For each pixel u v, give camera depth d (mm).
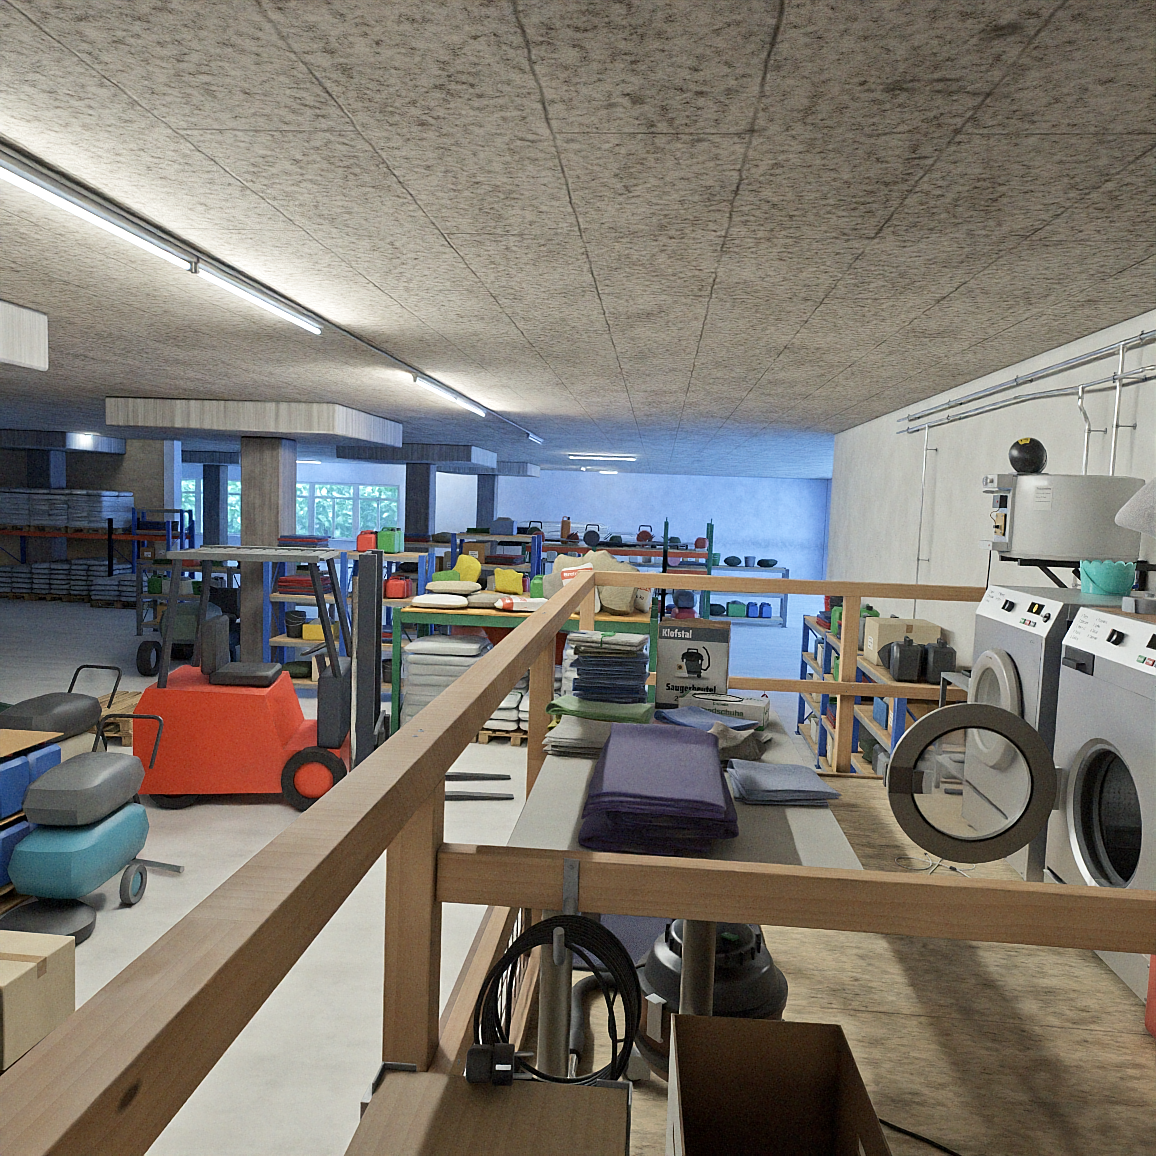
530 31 2050
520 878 1351
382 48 2155
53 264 4437
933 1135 1977
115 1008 627
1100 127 2455
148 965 683
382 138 2696
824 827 1791
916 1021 2412
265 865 870
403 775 1164
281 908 789
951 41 2033
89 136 2779
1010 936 1301
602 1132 847
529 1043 2249
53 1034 595
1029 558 4190
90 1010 623
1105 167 2732
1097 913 1289
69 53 2250
